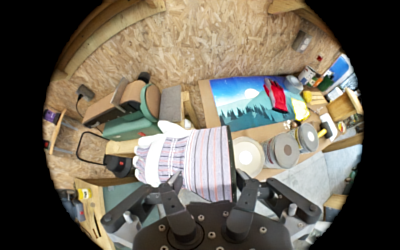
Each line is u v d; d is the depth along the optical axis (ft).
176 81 1.592
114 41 0.612
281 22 0.587
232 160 0.331
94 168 1.968
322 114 1.083
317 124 1.031
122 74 1.112
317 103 1.181
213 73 1.548
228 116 1.246
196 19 0.686
